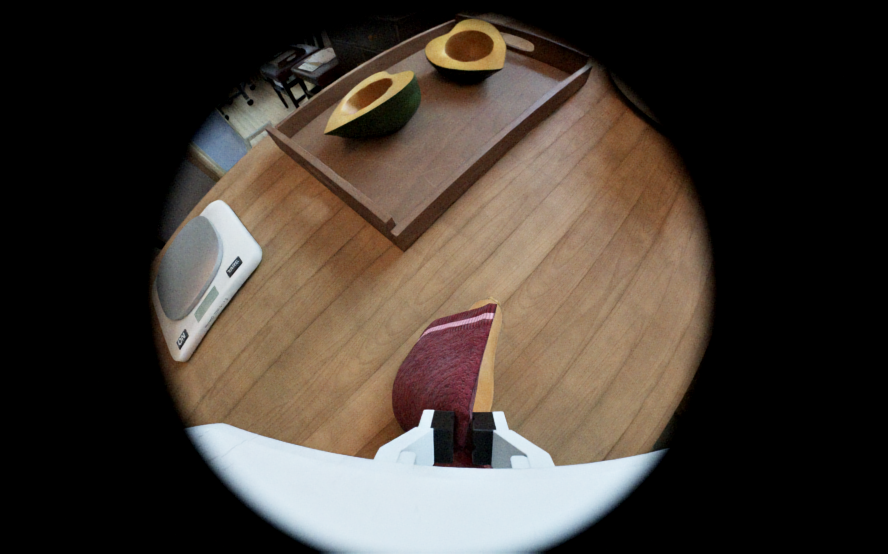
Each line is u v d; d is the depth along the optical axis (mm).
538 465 64
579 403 195
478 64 270
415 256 250
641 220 235
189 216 319
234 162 672
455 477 54
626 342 203
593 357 204
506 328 220
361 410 213
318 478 52
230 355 242
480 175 264
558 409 196
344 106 267
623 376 195
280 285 258
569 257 232
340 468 56
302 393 222
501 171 269
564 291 224
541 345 213
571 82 265
